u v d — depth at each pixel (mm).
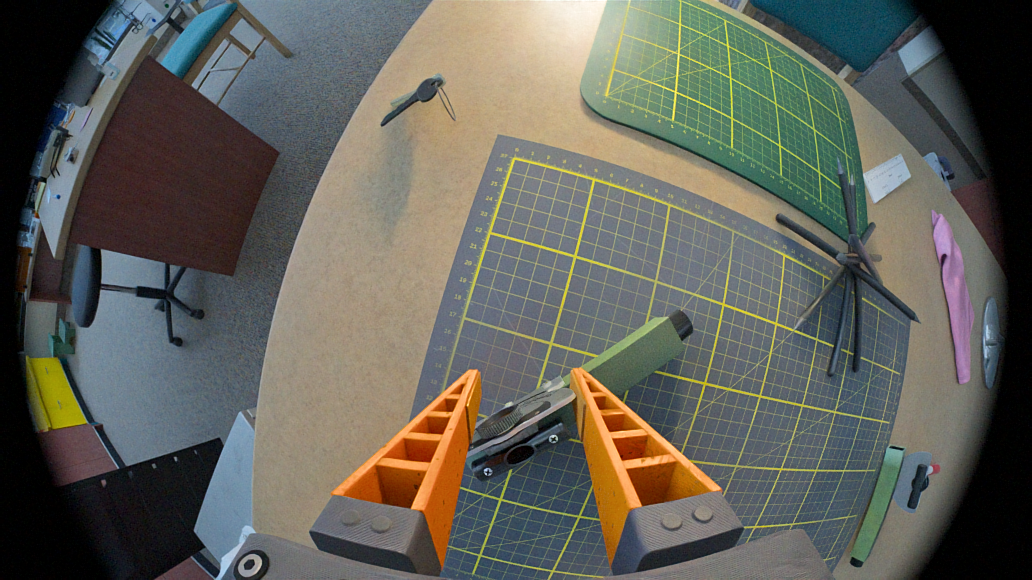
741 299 170
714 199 180
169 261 662
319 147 1023
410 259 184
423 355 178
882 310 160
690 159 183
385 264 185
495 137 190
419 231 186
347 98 1042
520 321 175
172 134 526
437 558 58
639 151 185
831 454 152
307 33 1123
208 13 632
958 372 137
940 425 137
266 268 984
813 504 148
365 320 182
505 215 181
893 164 172
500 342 174
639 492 70
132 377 986
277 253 987
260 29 850
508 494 165
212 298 989
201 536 305
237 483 315
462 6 207
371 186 191
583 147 187
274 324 185
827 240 173
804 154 177
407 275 183
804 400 159
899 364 153
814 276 168
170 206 613
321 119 1038
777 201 178
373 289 184
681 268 174
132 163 425
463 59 199
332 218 190
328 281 186
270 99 1079
